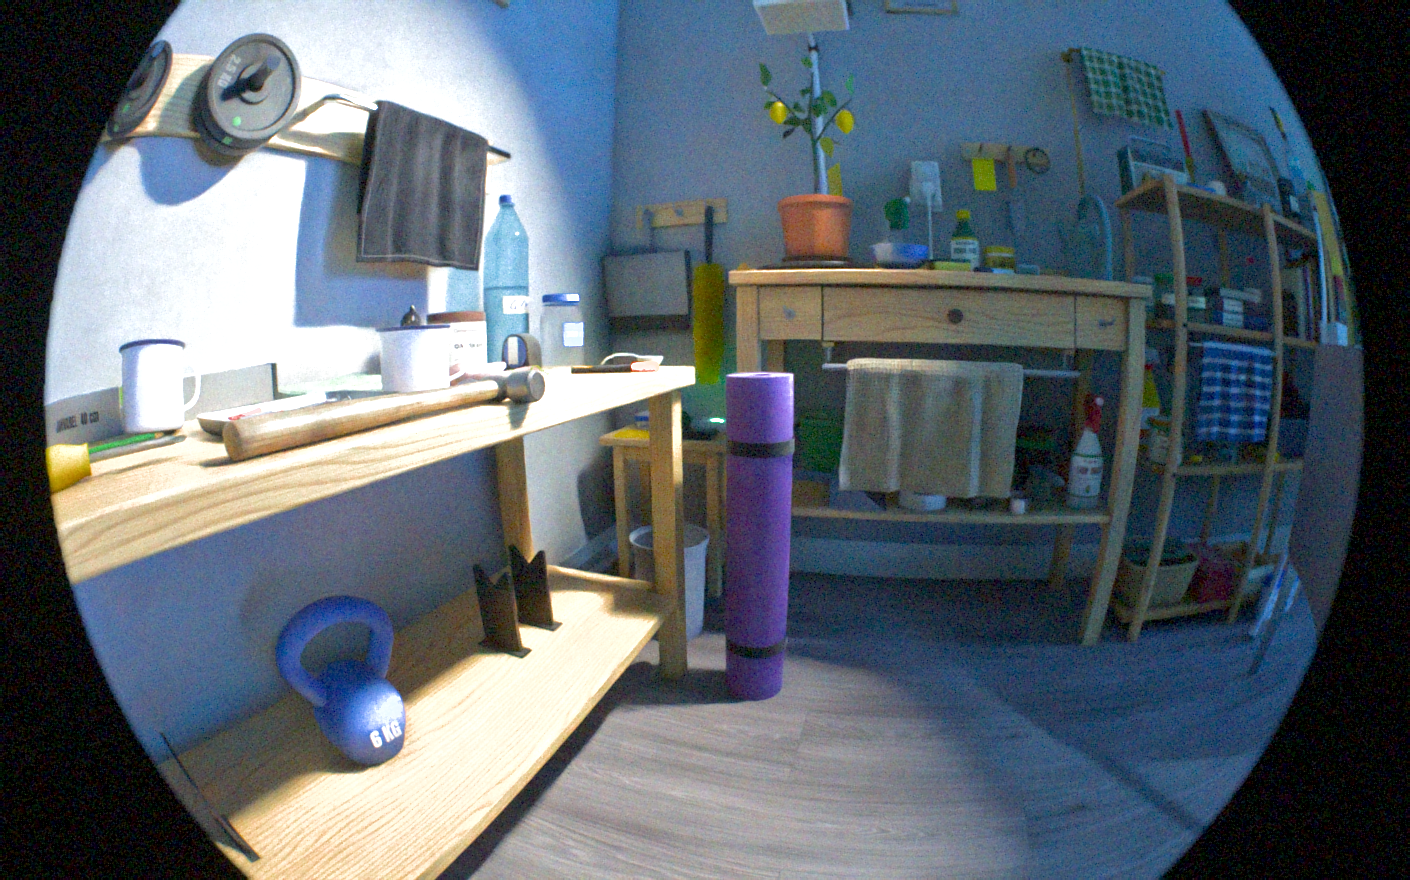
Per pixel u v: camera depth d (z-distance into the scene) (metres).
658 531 0.989
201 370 0.482
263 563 0.572
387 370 0.524
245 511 0.230
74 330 0.244
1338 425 0.352
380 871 0.299
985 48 1.193
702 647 1.150
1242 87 0.831
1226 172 0.971
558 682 0.705
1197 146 1.001
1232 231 0.923
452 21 0.836
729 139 1.460
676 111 1.493
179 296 0.435
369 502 0.789
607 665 0.758
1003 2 1.139
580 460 1.479
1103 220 0.845
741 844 0.587
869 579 1.461
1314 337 0.669
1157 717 0.630
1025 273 1.192
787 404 0.892
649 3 1.464
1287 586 0.532
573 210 1.383
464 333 0.841
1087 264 0.913
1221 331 0.798
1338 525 0.287
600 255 1.542
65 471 0.120
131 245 0.336
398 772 0.463
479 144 0.856
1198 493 1.147
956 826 0.558
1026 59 1.159
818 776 0.725
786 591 0.948
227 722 0.431
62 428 0.192
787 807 0.659
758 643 0.929
